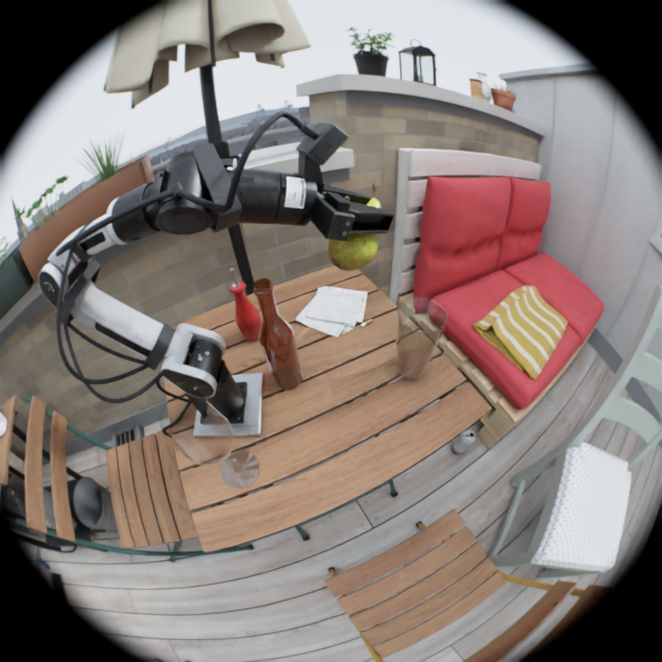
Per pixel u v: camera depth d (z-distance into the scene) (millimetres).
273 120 183
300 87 807
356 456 440
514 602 507
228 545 332
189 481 407
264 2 177
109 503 741
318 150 225
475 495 938
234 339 636
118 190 482
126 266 732
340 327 637
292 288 753
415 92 702
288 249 1017
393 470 418
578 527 381
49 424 831
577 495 455
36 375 673
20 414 660
